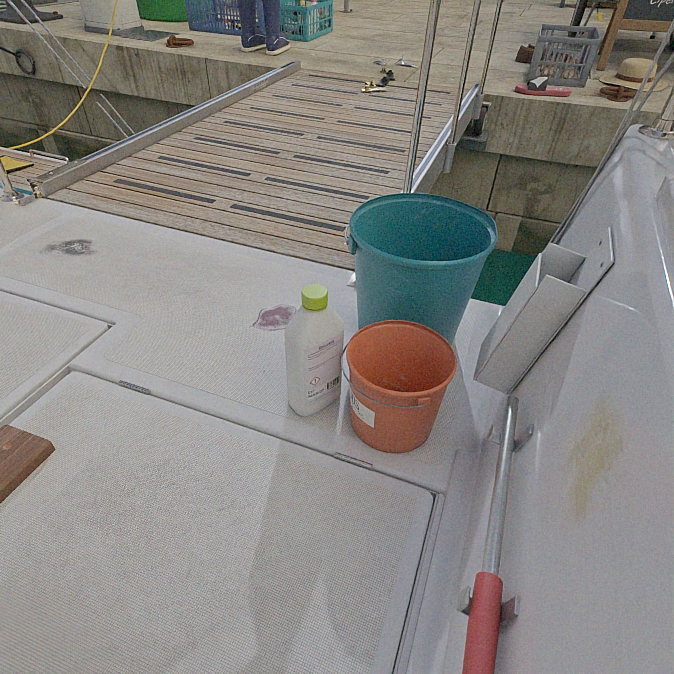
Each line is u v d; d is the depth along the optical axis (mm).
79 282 1149
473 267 830
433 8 1030
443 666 565
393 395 692
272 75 2552
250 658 580
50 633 596
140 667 571
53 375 934
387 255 800
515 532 529
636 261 533
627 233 596
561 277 720
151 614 613
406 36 3690
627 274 541
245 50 3114
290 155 1810
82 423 834
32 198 1461
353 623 610
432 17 1040
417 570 680
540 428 588
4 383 900
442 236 1012
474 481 754
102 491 738
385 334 829
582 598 365
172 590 634
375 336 824
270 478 762
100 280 1158
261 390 903
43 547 673
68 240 1292
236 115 2146
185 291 1135
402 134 2030
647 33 3947
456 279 828
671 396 366
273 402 882
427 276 810
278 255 1270
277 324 1052
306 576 651
